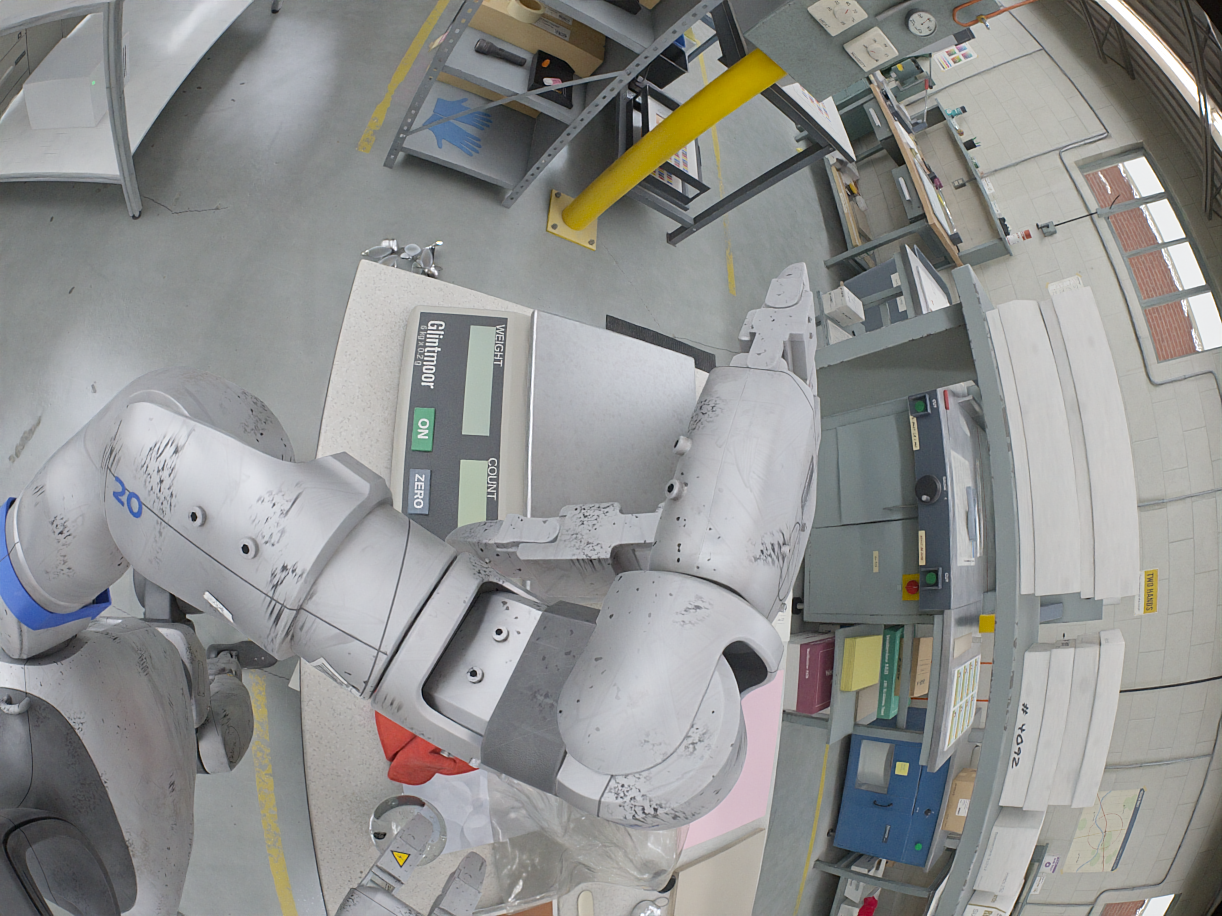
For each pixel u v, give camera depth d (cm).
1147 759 112.9
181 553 11.2
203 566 11.3
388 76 144.7
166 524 11.0
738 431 14.8
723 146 266.0
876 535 195.4
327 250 129.1
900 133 255.7
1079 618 127.3
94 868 8.1
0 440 62.4
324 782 38.6
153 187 93.9
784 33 86.4
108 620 26.9
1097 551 28.3
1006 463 36.8
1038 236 223.4
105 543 13.1
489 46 108.1
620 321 190.3
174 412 11.5
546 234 177.0
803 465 15.4
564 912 49.4
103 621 26.6
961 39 77.9
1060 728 30.2
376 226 139.0
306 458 120.6
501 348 50.1
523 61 116.1
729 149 269.5
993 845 31.2
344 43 133.7
